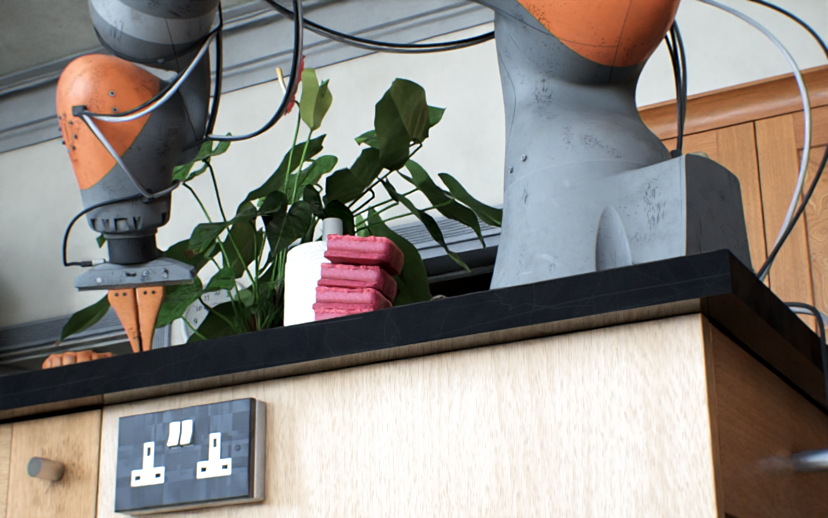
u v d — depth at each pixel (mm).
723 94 4130
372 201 5098
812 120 4028
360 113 5231
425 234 4927
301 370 1236
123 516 1299
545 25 1365
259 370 1233
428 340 1156
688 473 1059
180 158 1693
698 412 1068
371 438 1197
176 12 1496
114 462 1321
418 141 2058
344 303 1556
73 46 5632
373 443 1195
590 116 1359
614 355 1113
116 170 1632
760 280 1126
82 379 1321
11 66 5786
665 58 4694
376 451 1191
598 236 1269
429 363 1190
